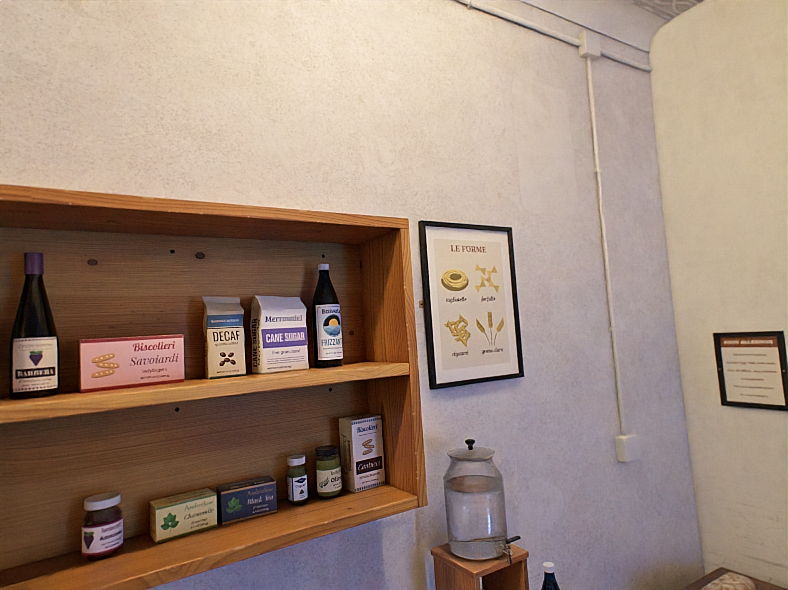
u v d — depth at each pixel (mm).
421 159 1746
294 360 1303
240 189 1398
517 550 1503
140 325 1223
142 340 1132
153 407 1221
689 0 2353
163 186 1294
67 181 1185
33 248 1128
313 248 1483
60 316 1141
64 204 963
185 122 1338
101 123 1234
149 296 1240
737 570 2280
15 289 1104
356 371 1253
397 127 1705
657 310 2412
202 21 1390
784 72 2108
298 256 1456
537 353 1956
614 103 2388
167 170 1303
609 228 2277
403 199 1689
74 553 1102
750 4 2209
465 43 1911
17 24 1167
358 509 1243
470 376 1754
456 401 1724
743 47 2230
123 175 1248
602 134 2316
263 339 1266
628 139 2421
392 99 1705
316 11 1582
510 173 1974
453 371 1717
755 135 2193
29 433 1093
